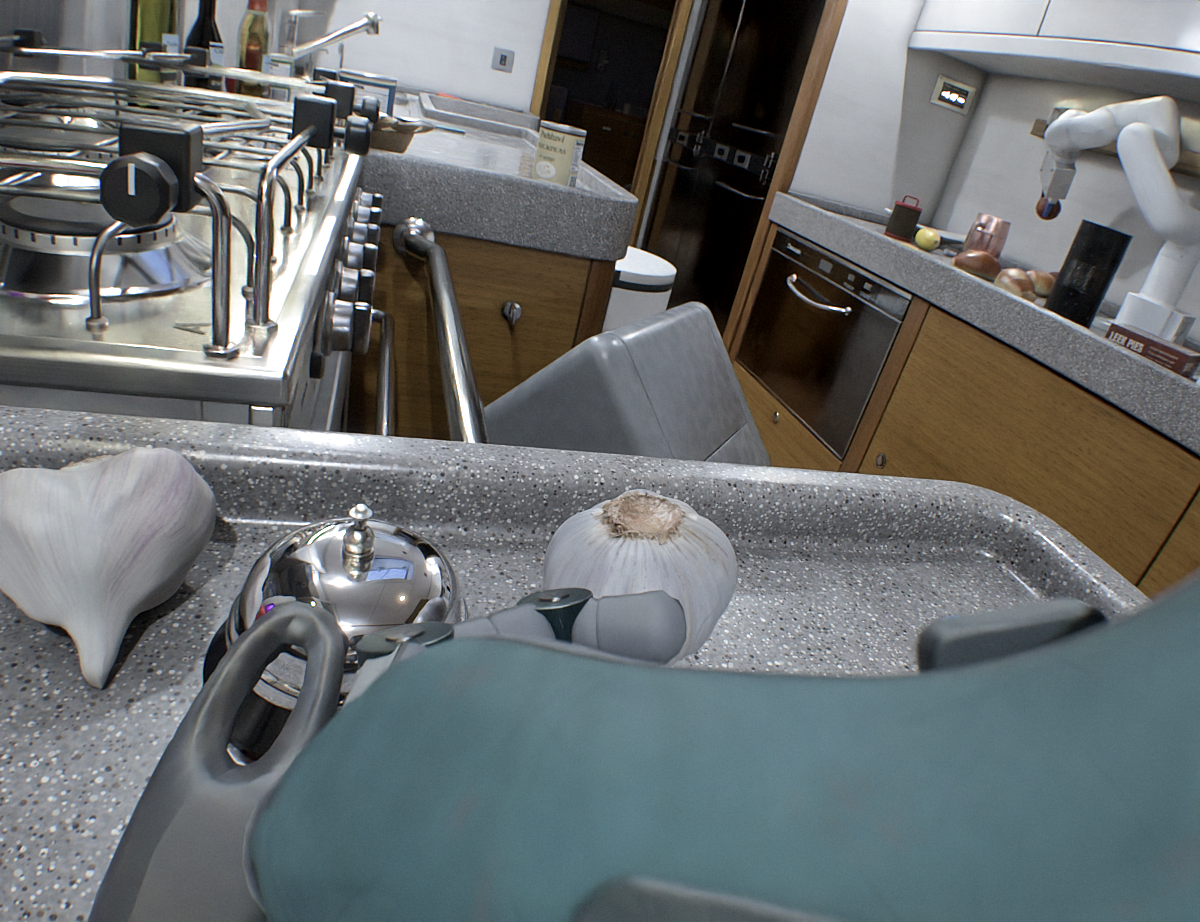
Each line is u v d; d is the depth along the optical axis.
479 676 0.055
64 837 0.148
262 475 0.259
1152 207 1.325
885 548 0.366
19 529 0.171
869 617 0.309
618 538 0.186
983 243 1.800
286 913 0.053
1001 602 0.346
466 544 0.288
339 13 2.626
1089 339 1.203
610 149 5.697
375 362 1.149
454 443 0.297
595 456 0.316
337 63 2.716
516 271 1.134
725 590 0.196
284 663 0.177
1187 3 1.262
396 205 1.022
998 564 0.380
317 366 0.451
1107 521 1.164
